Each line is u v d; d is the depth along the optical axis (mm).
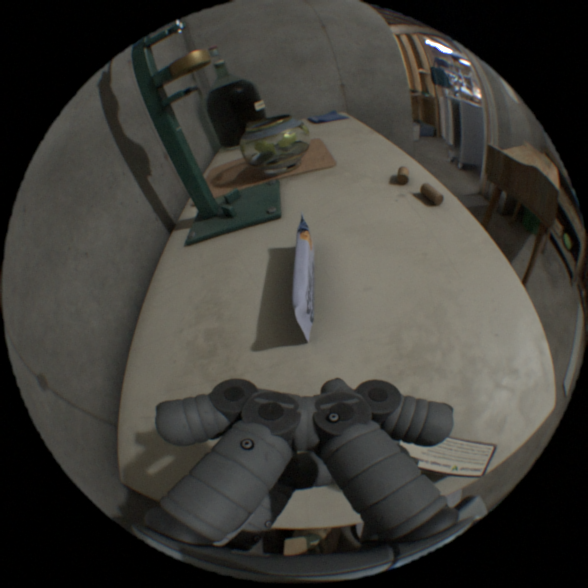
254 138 440
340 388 122
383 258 306
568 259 812
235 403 67
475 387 176
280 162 477
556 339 710
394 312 255
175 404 64
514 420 131
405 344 229
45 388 123
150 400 250
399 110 922
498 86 446
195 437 60
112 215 323
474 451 94
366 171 466
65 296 208
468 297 238
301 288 238
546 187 383
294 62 728
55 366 161
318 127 778
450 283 257
